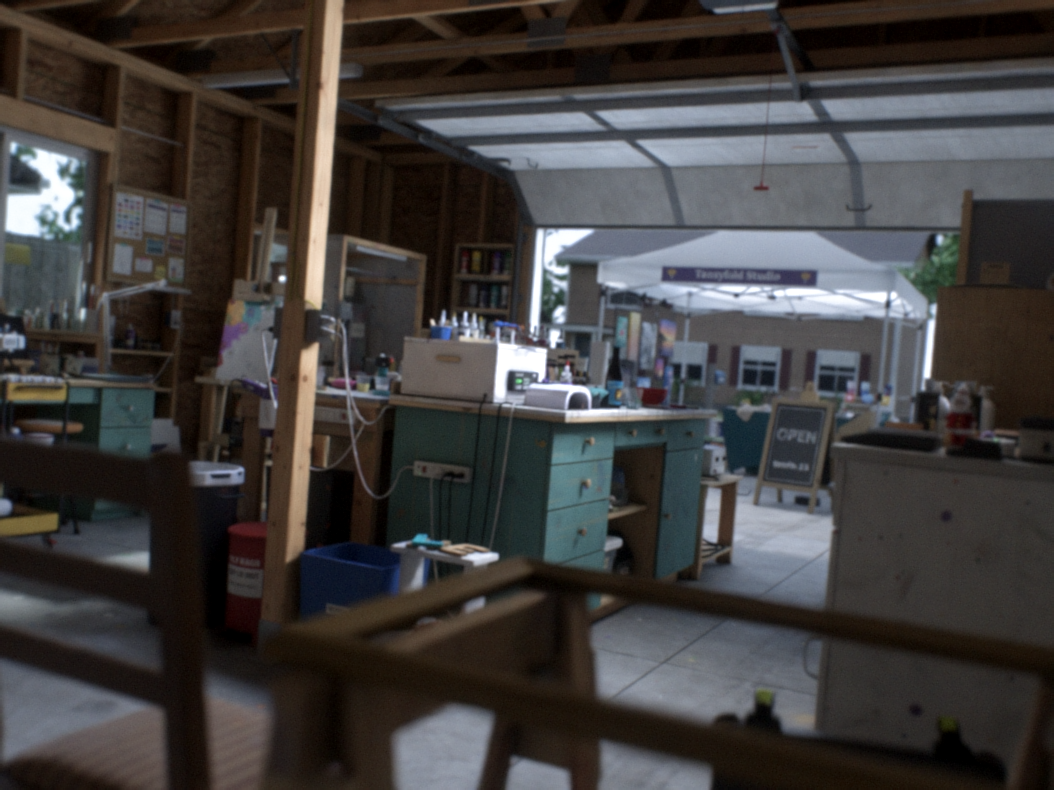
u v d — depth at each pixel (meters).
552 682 1.428
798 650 3.896
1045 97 4.613
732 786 1.772
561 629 1.352
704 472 5.457
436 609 1.163
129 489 1.093
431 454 3.647
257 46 6.709
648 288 11.363
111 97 5.960
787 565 5.745
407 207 8.348
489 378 3.540
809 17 4.606
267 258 5.984
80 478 1.128
